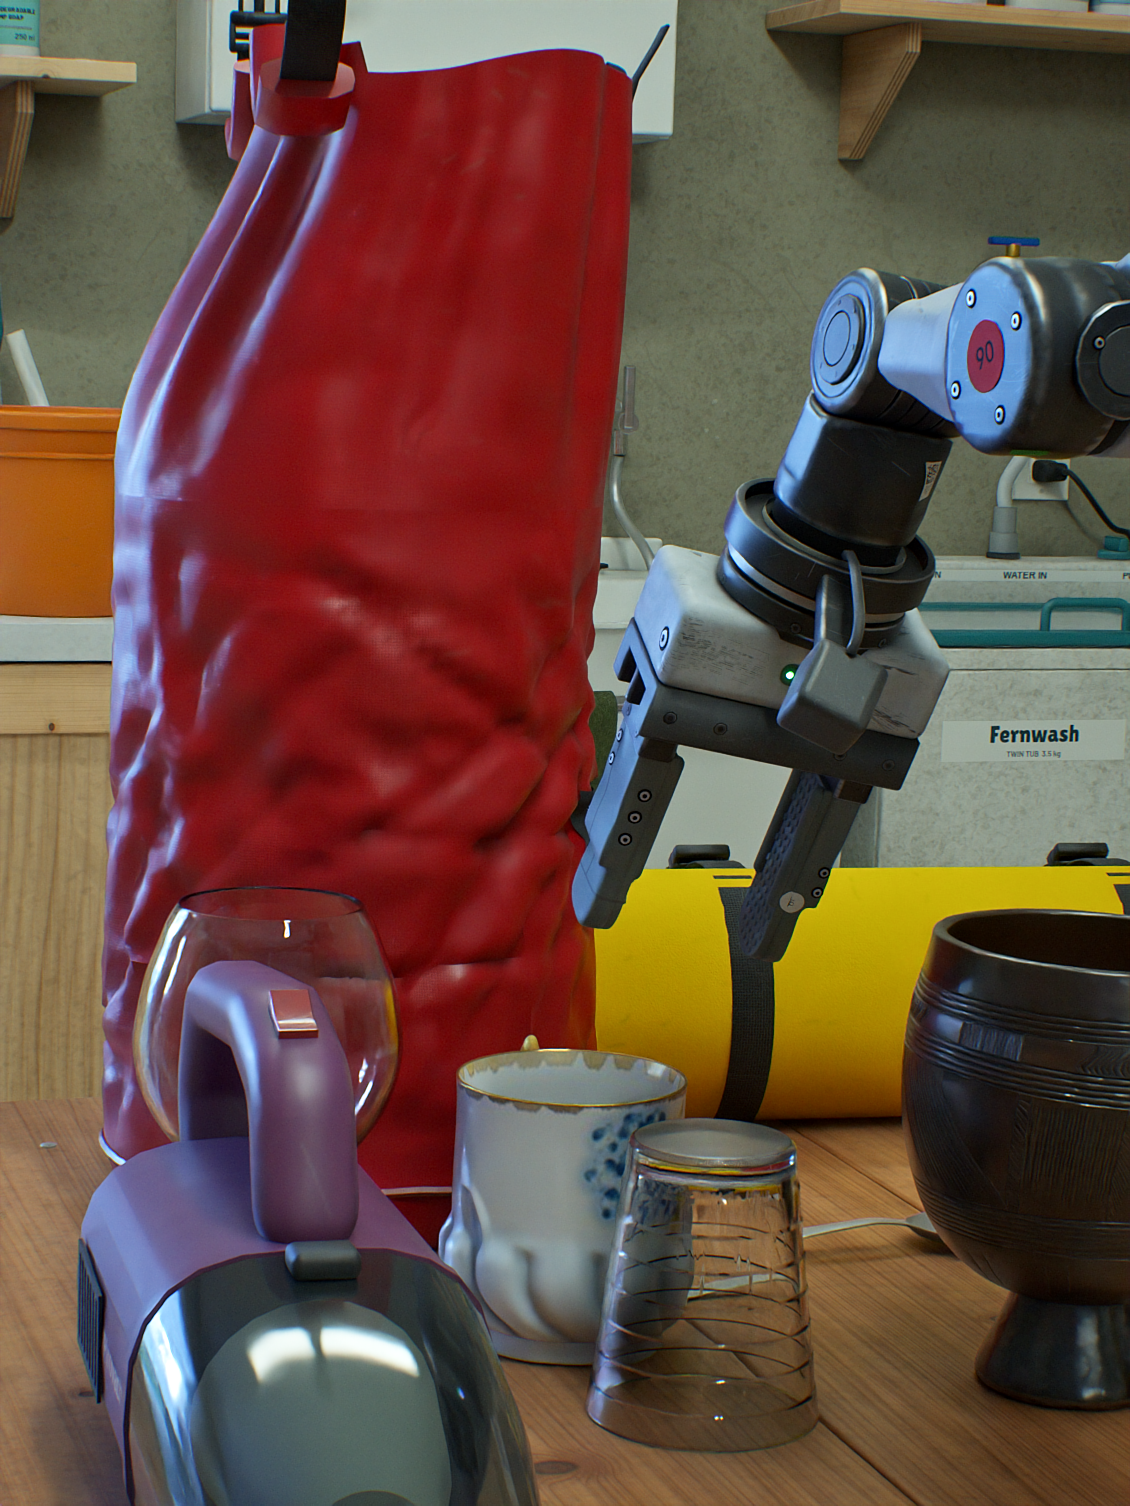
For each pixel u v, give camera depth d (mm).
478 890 1188
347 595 1155
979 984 1017
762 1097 1385
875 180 3319
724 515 3318
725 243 3274
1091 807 2996
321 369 1139
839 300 952
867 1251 1222
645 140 3115
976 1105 1014
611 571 3249
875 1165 1353
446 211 1133
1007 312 845
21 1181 1284
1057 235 3398
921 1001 1046
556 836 1215
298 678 1160
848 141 3269
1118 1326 1052
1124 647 2999
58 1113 1397
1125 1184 1001
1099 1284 1020
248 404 1149
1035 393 836
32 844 2518
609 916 1034
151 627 1191
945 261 3359
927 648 998
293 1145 868
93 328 3072
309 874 1172
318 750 1160
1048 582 3327
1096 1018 997
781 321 3307
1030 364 835
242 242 1165
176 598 1182
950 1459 994
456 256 1137
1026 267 844
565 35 3012
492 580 1167
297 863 1169
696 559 1001
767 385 3313
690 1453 992
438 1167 1194
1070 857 1504
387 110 1129
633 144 3226
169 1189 944
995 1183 1014
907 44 3130
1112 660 2981
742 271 3285
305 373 1140
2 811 2506
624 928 1365
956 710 2934
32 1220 1228
